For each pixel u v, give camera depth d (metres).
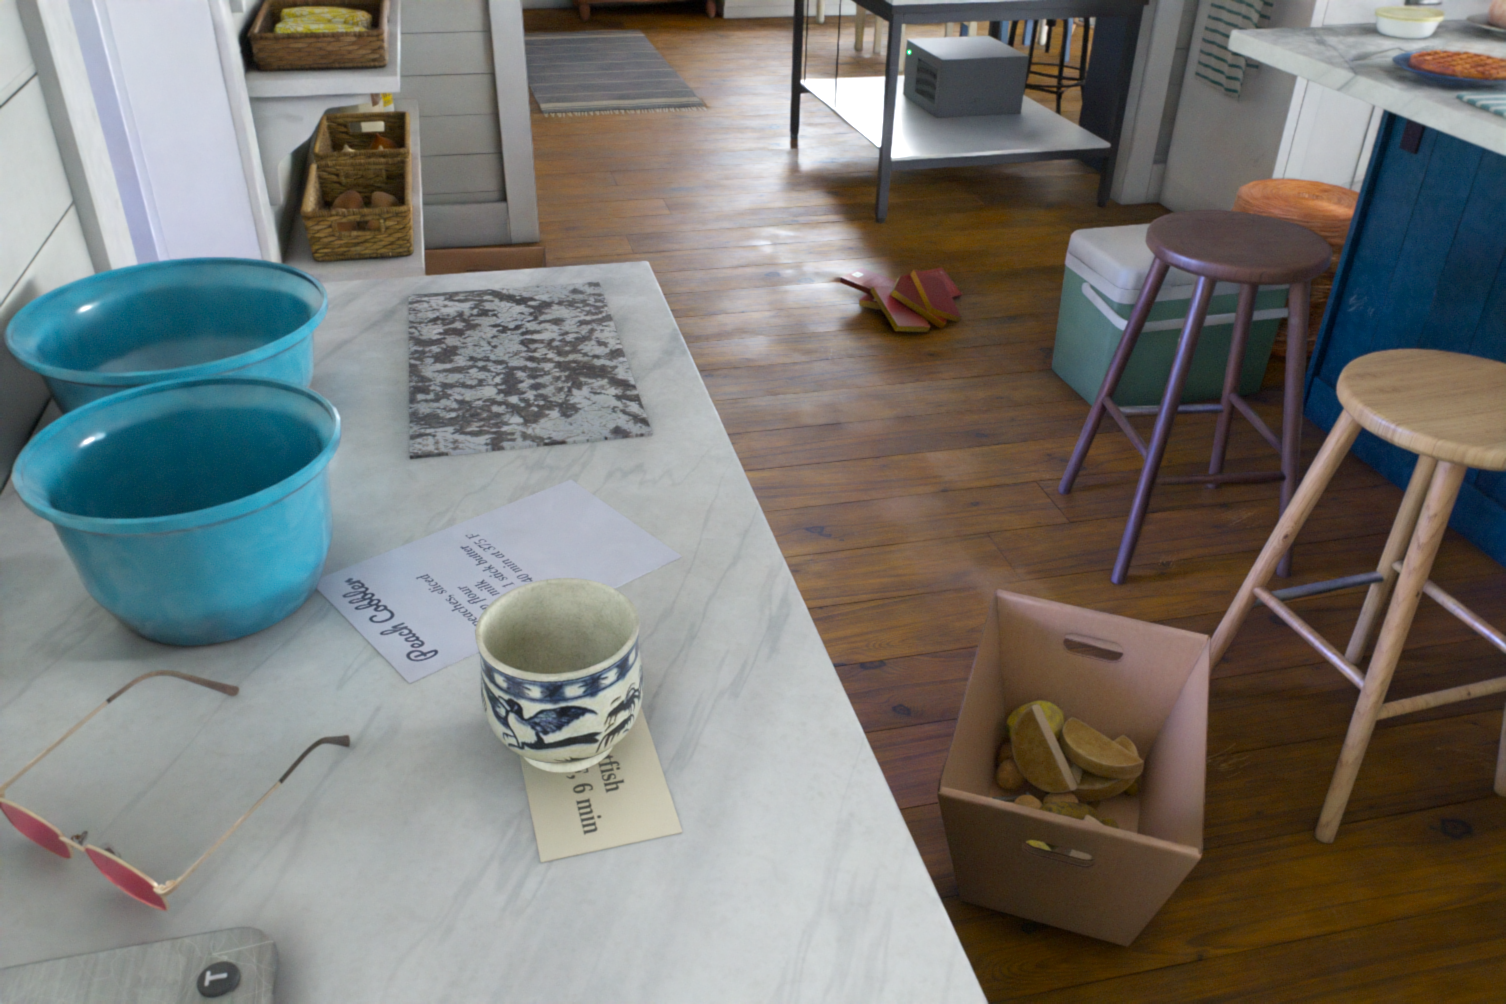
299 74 2.321
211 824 0.656
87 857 0.636
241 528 0.732
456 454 0.996
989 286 3.773
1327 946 1.717
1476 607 2.403
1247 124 3.948
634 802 0.674
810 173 4.720
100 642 0.785
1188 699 1.887
